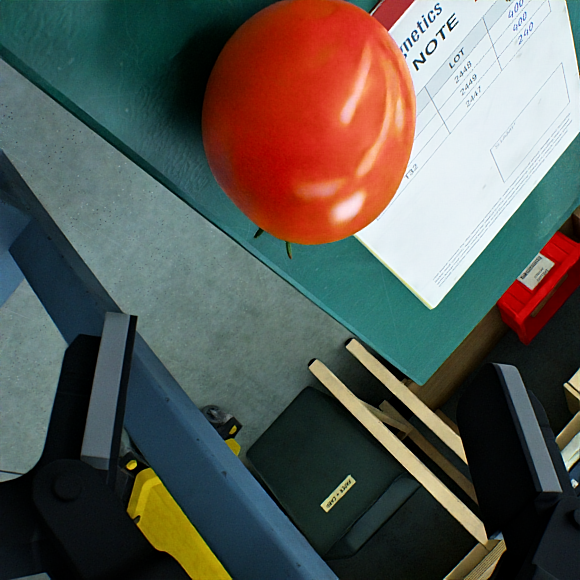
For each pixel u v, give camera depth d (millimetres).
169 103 185
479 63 268
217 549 333
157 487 1563
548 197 414
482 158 320
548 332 2501
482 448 152
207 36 179
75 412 120
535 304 2100
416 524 2474
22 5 140
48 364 1309
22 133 973
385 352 390
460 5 237
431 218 322
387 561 2472
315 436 2035
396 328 379
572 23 303
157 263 1343
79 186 1104
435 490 1734
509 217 386
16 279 509
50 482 103
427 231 328
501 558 139
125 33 162
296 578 310
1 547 97
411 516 2493
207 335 1606
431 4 227
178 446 364
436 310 402
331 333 2014
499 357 2554
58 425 116
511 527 137
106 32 158
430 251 344
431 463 2531
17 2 139
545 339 2498
